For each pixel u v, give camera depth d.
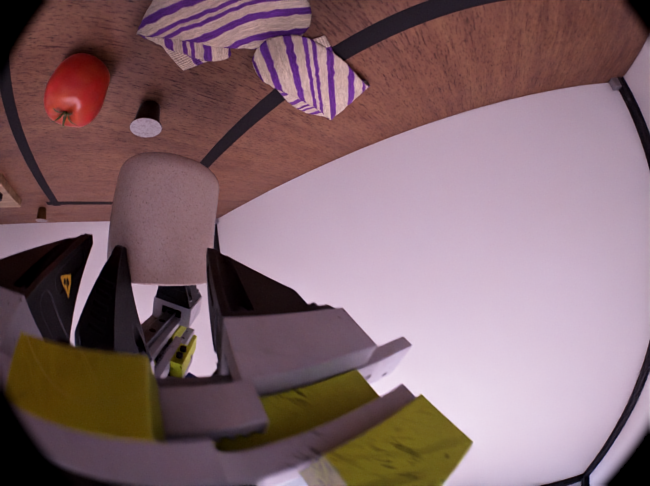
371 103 0.253
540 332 0.217
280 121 0.260
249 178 0.432
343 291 0.422
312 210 0.461
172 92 0.151
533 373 0.213
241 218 0.622
